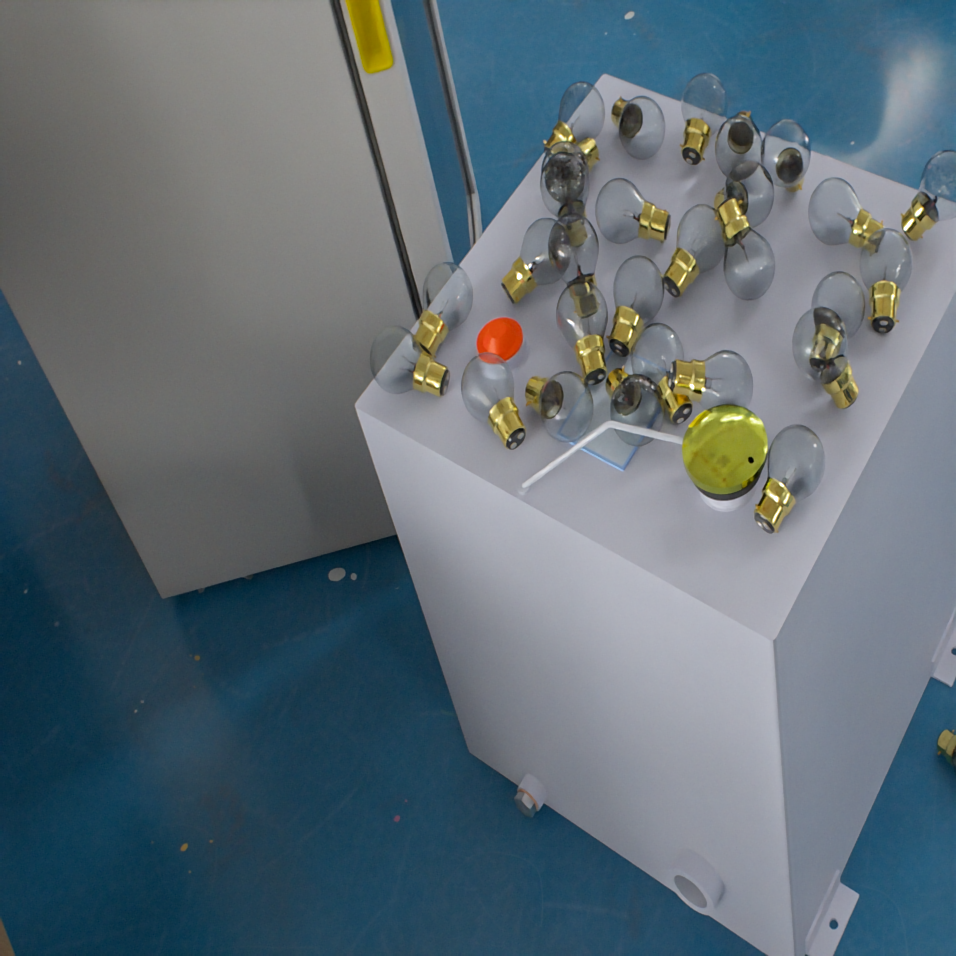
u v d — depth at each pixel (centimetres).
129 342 139.5
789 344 112.0
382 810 146.1
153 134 125.5
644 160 126.7
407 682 154.4
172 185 129.1
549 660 121.8
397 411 114.1
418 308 145.4
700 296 116.3
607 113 131.1
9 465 181.6
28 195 127.1
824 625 106.7
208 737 154.2
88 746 155.8
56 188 127.2
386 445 115.8
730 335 113.4
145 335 139.3
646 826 131.0
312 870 143.5
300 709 154.4
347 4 120.8
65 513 175.5
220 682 158.0
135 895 144.8
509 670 128.5
